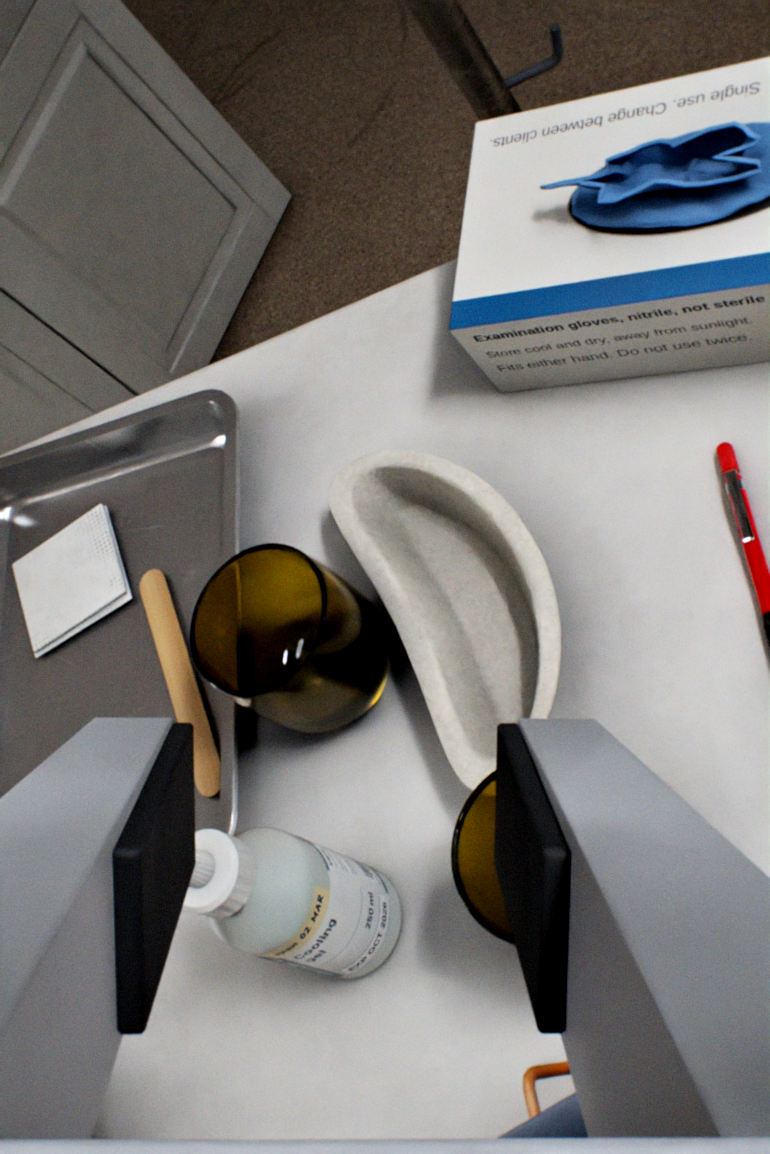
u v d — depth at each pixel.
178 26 2.318
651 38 1.831
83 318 1.790
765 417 0.668
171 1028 0.700
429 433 0.759
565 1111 0.456
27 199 1.674
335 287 1.937
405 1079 0.633
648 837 0.094
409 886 0.667
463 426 0.750
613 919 0.081
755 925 0.079
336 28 2.131
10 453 0.915
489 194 0.710
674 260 0.642
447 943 0.647
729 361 0.682
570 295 0.663
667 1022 0.067
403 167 1.958
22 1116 0.070
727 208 0.635
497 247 0.695
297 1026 0.668
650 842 0.093
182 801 0.119
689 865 0.089
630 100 0.689
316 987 0.671
